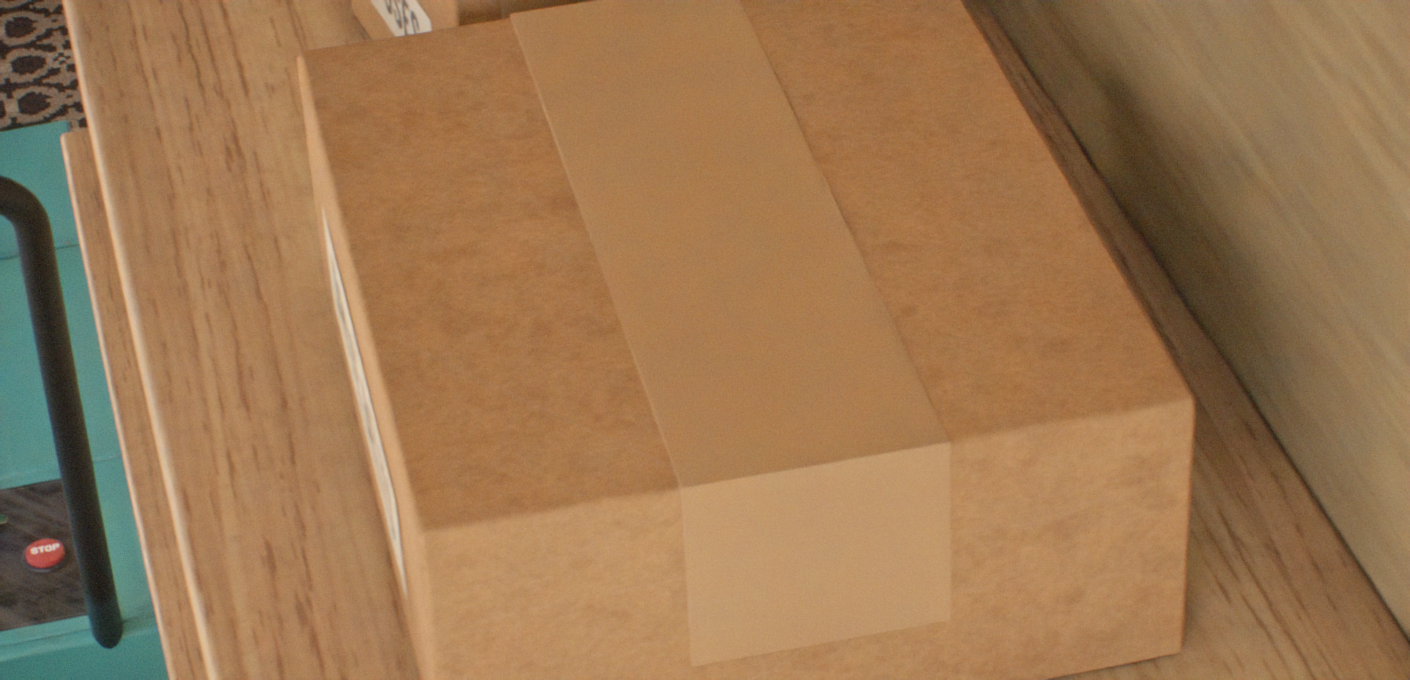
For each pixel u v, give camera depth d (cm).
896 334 63.2
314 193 74.3
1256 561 67.0
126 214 78.7
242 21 85.8
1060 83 80.5
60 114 421.1
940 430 60.8
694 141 68.9
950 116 69.3
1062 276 64.6
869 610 62.3
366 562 68.1
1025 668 64.0
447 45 72.4
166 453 71.3
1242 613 65.8
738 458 60.4
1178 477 62.2
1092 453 61.5
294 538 68.8
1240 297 71.1
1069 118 80.4
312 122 70.7
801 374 62.3
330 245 70.1
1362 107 62.6
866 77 70.7
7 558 295.6
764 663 62.5
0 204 242.4
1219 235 71.6
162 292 76.1
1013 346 62.8
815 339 63.2
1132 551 63.0
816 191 67.2
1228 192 70.6
